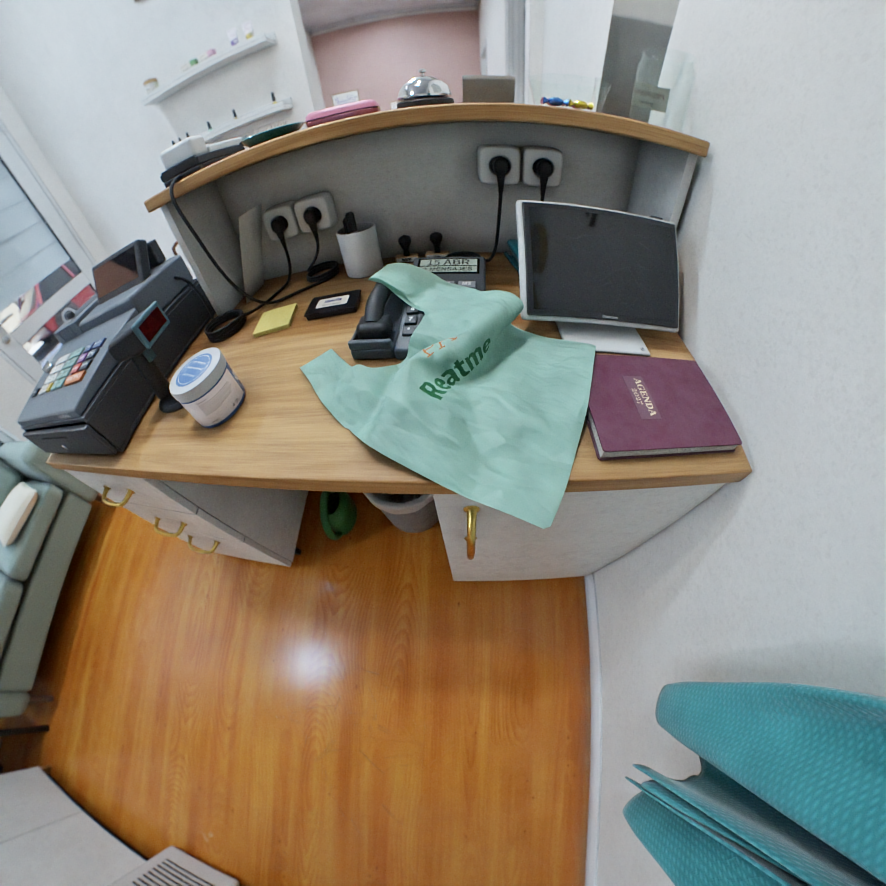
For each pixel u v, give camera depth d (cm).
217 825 42.8
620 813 35.8
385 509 80.8
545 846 42.2
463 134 40.1
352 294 51.3
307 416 37.4
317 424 36.5
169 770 51.0
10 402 77.7
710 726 19.0
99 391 32.0
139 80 52.8
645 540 54.0
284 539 89.9
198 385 32.0
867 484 12.9
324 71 241.1
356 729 67.8
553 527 45.3
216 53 53.8
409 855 43.2
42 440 33.6
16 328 76.0
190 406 33.6
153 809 40.9
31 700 45.3
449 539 51.1
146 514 63.6
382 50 223.7
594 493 35.0
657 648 45.4
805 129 10.7
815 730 9.0
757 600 25.0
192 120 77.9
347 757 62.3
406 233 58.3
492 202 51.6
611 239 34.9
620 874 25.7
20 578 55.9
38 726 43.2
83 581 90.3
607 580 74.2
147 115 67.6
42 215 72.3
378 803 53.6
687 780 19.7
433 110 26.2
